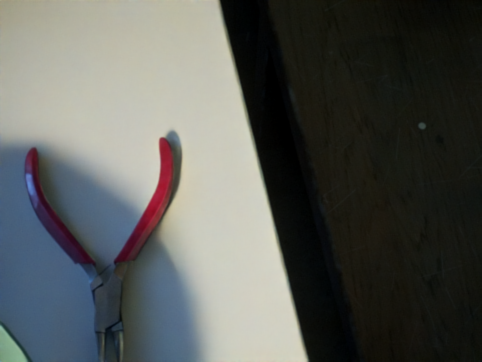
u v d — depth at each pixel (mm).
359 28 988
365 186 927
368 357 868
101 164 606
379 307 885
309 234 1397
